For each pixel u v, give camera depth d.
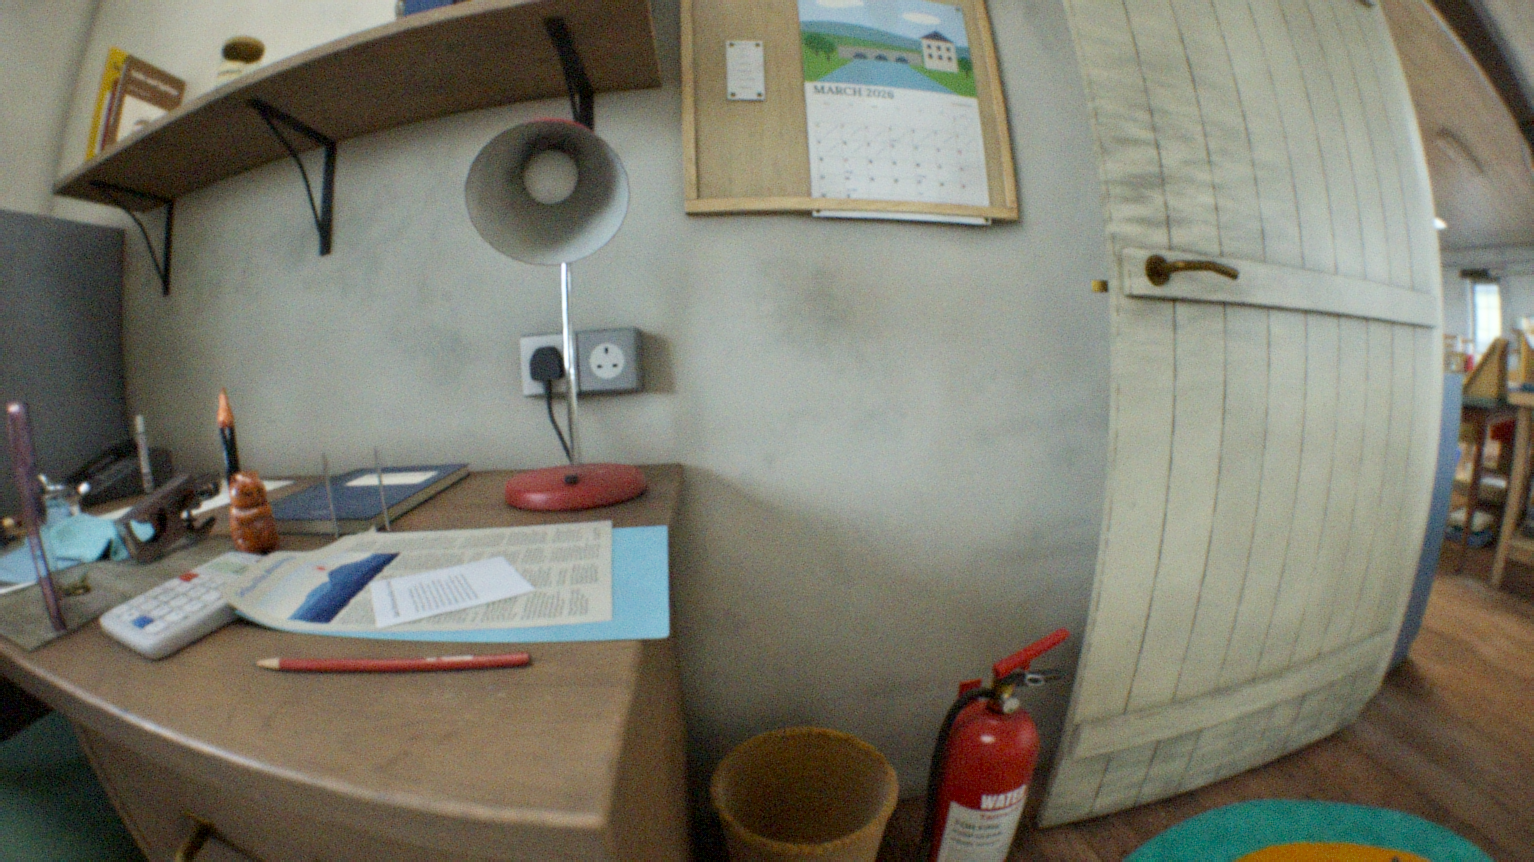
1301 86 0.530
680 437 0.815
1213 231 0.607
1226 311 0.620
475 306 0.773
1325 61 0.506
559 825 0.151
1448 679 0.567
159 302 0.720
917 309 0.810
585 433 0.807
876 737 0.905
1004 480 0.853
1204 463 0.655
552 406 0.799
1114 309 0.653
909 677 0.891
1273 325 0.610
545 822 0.151
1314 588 0.647
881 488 0.842
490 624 0.294
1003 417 0.839
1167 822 0.677
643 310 0.789
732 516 0.834
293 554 0.343
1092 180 0.797
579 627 0.296
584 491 0.553
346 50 0.476
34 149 0.533
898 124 0.755
